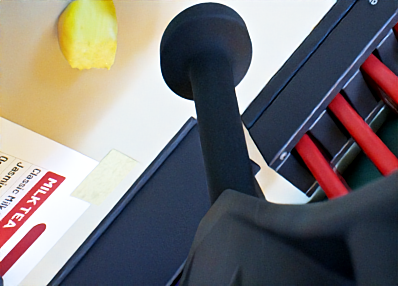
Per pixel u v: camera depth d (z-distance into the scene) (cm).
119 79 23.2
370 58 29.5
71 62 19.0
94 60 19.2
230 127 12.0
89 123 23.3
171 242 24.5
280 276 6.0
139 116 25.2
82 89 22.1
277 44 29.8
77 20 18.8
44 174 23.1
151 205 26.3
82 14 19.0
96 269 26.1
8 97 20.1
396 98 27.4
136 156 26.5
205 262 8.6
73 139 23.2
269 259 6.5
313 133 29.3
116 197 27.1
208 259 8.5
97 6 19.5
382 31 28.7
